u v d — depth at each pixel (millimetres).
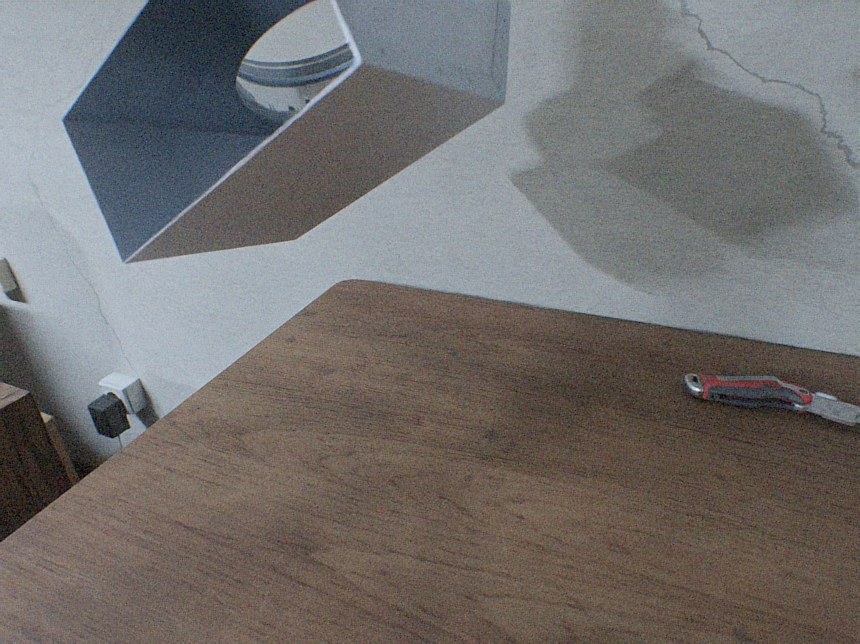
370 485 440
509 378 570
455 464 460
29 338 1248
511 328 663
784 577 363
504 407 527
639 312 686
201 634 334
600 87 587
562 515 411
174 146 369
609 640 327
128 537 398
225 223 320
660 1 534
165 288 996
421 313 700
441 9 288
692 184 597
